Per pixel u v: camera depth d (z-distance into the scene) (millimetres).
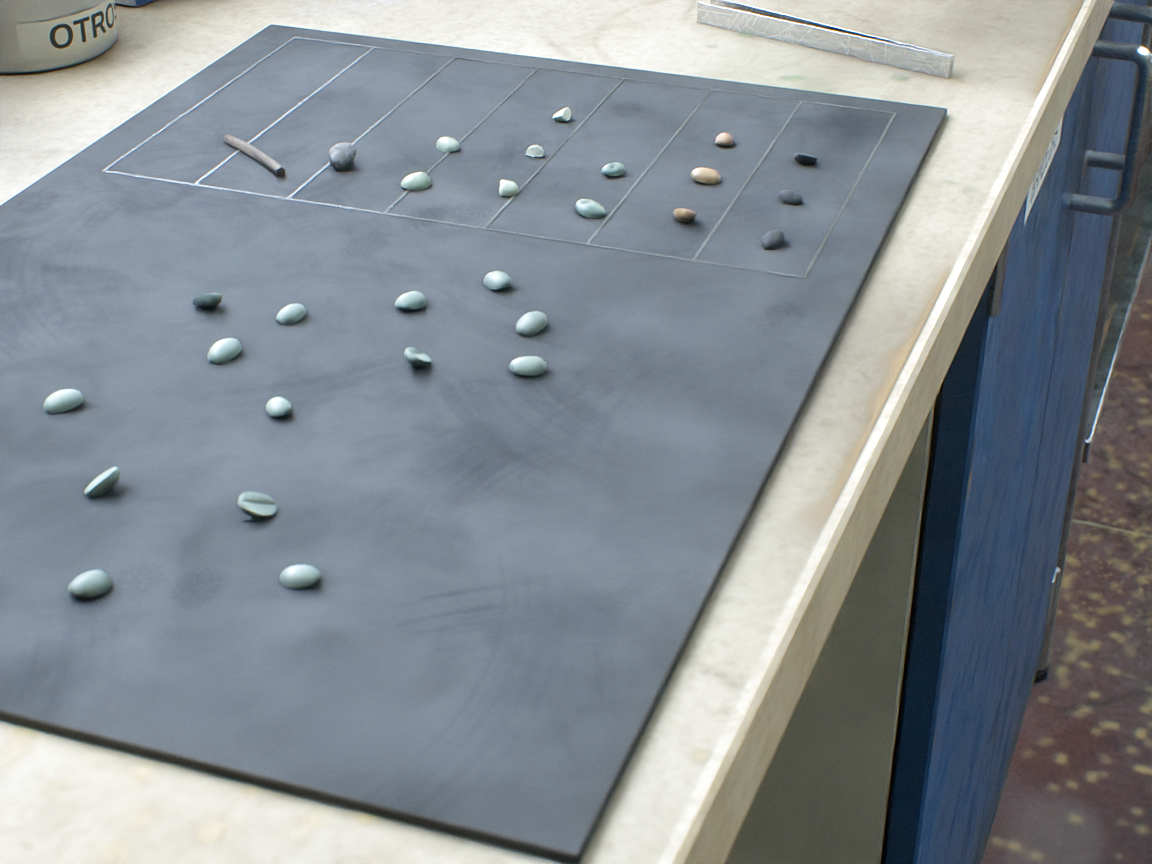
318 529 460
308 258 590
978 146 680
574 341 544
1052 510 1504
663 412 509
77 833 372
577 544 455
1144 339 2481
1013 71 747
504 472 482
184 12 804
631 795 382
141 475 480
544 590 438
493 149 667
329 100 707
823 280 578
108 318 554
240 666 413
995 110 711
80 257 590
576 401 514
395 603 434
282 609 431
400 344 541
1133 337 2485
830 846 1028
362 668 413
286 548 452
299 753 388
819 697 982
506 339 544
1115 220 1609
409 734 394
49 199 628
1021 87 732
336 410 509
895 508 910
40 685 407
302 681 409
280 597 435
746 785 414
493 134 679
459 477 480
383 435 498
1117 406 2328
